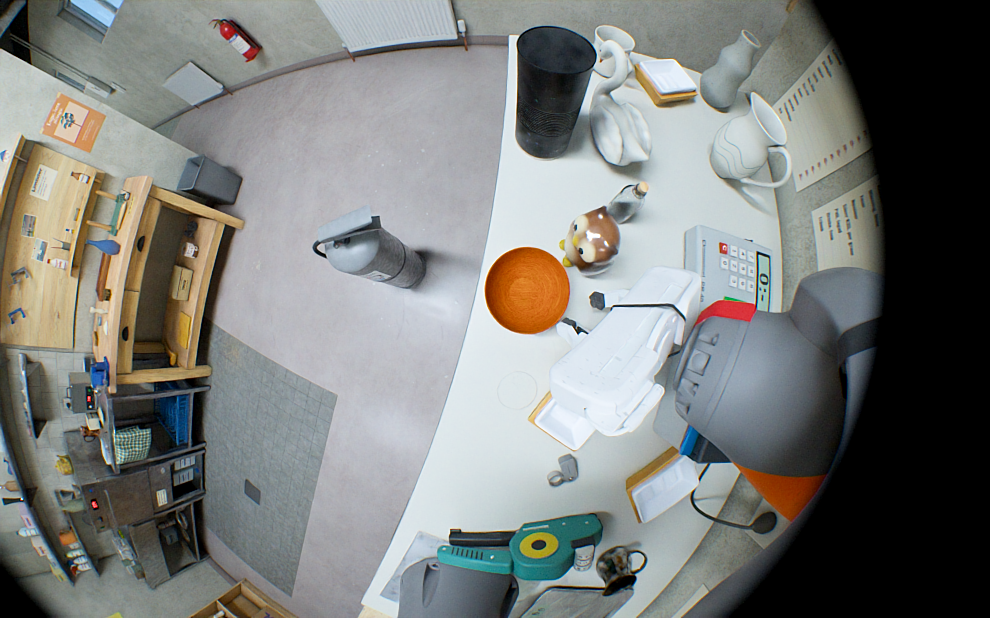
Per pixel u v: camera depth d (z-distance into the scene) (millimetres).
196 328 1701
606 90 292
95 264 1276
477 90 1460
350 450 1306
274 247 1784
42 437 683
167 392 1436
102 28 1352
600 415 143
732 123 182
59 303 1004
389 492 1172
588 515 238
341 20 1464
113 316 1062
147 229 1261
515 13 1164
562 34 236
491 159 1350
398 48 1760
